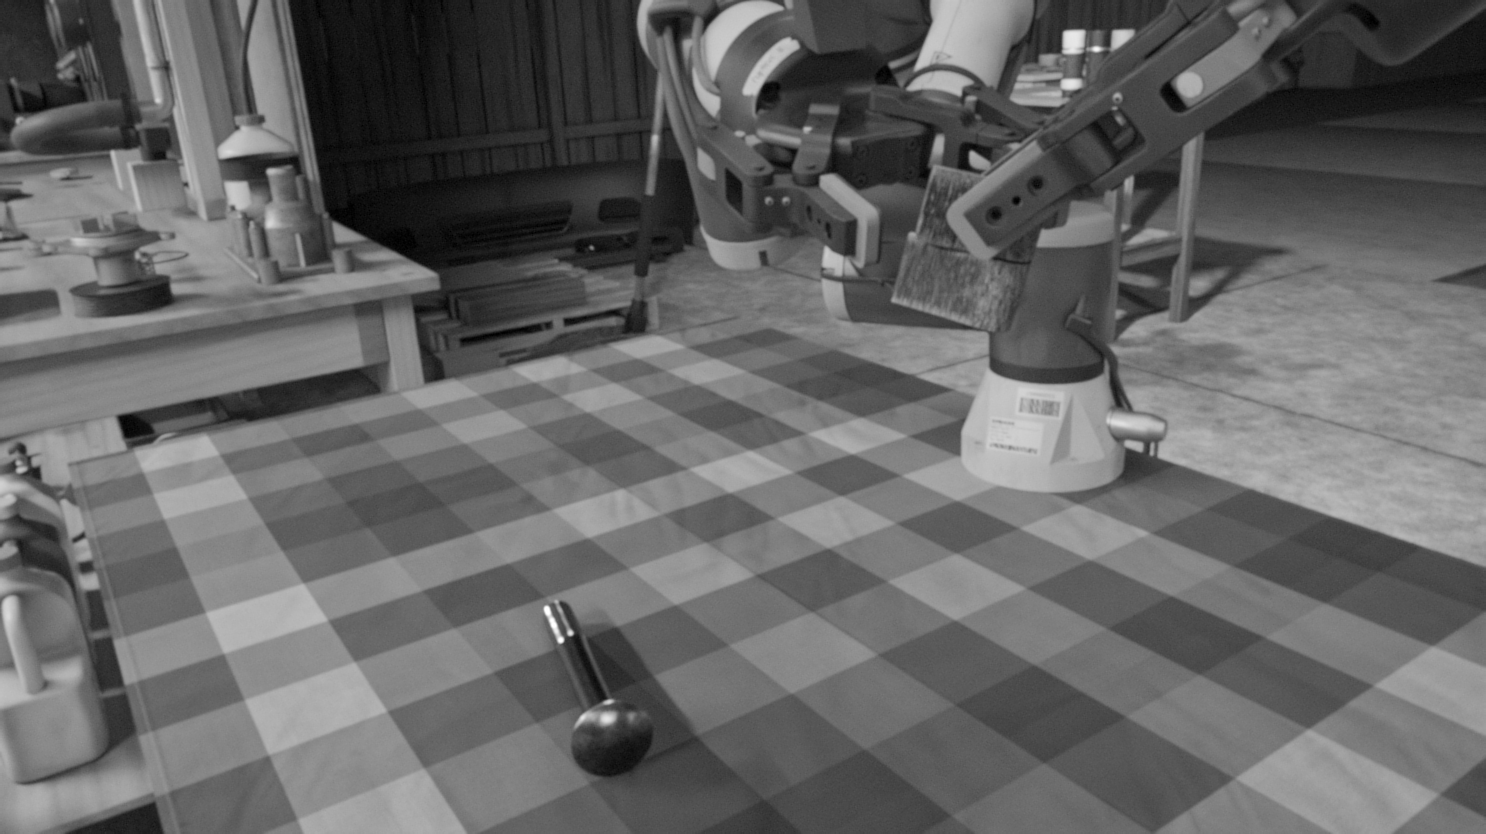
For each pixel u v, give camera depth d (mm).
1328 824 495
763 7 528
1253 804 510
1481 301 3948
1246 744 550
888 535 788
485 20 7552
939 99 595
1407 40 306
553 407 1087
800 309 4302
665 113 8470
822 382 1121
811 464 919
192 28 1888
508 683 633
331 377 3742
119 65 1894
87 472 981
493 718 602
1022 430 842
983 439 890
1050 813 510
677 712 599
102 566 801
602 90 8144
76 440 2662
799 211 412
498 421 1056
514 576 756
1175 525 781
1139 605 681
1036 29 10126
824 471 903
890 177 453
